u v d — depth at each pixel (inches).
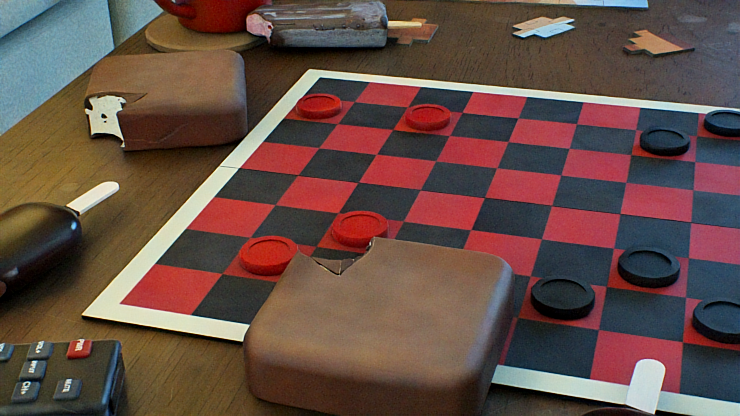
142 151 25.95
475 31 33.00
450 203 23.13
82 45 58.00
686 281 20.25
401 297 17.93
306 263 19.00
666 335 18.75
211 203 23.34
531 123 26.69
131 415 17.29
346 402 16.77
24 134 26.95
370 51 31.65
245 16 32.10
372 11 31.69
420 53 31.43
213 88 26.38
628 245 21.45
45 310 20.00
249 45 31.86
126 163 25.39
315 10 31.73
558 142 25.70
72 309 20.01
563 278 20.01
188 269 20.97
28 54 52.97
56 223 21.01
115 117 26.40
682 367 17.95
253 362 17.07
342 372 16.54
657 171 24.27
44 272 20.60
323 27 31.10
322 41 31.31
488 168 24.56
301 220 22.60
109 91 26.40
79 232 21.34
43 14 55.59
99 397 16.48
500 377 17.81
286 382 16.96
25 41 52.95
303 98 27.79
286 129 26.66
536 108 27.50
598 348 18.46
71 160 25.59
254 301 19.94
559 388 17.52
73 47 57.10
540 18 33.66
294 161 25.08
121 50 32.14
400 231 22.12
